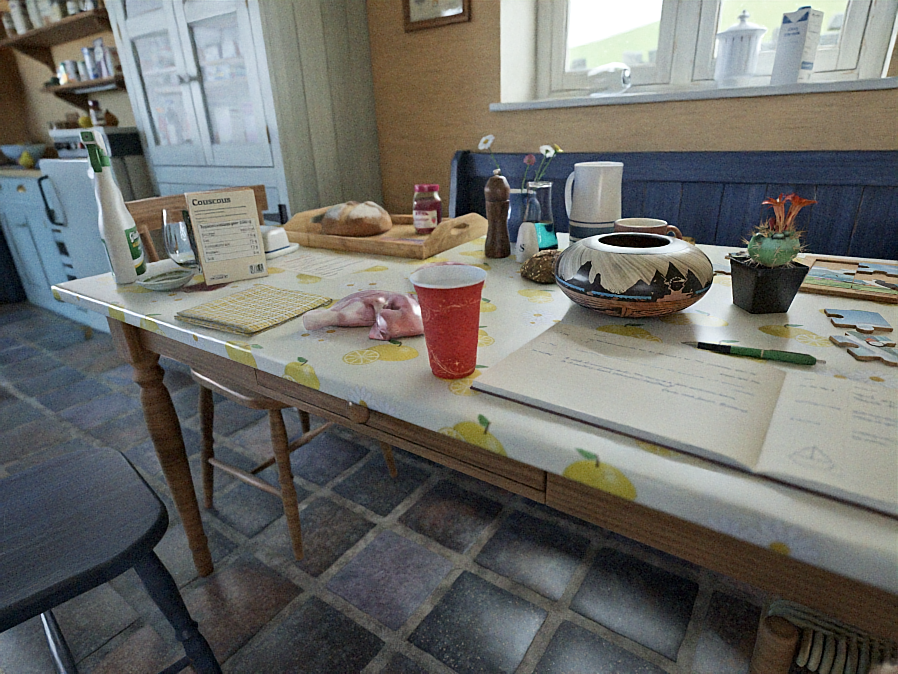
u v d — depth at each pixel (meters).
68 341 2.843
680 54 1.595
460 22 1.690
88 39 3.005
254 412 2.039
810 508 0.356
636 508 0.498
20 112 3.838
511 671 1.037
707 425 0.438
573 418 0.472
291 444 1.491
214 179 1.961
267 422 1.965
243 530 1.435
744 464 0.393
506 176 1.750
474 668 1.045
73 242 2.451
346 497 1.547
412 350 0.634
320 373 0.589
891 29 1.320
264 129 1.709
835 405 0.460
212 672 0.923
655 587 1.208
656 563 1.275
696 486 0.382
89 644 1.129
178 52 1.828
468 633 1.117
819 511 0.353
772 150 1.342
